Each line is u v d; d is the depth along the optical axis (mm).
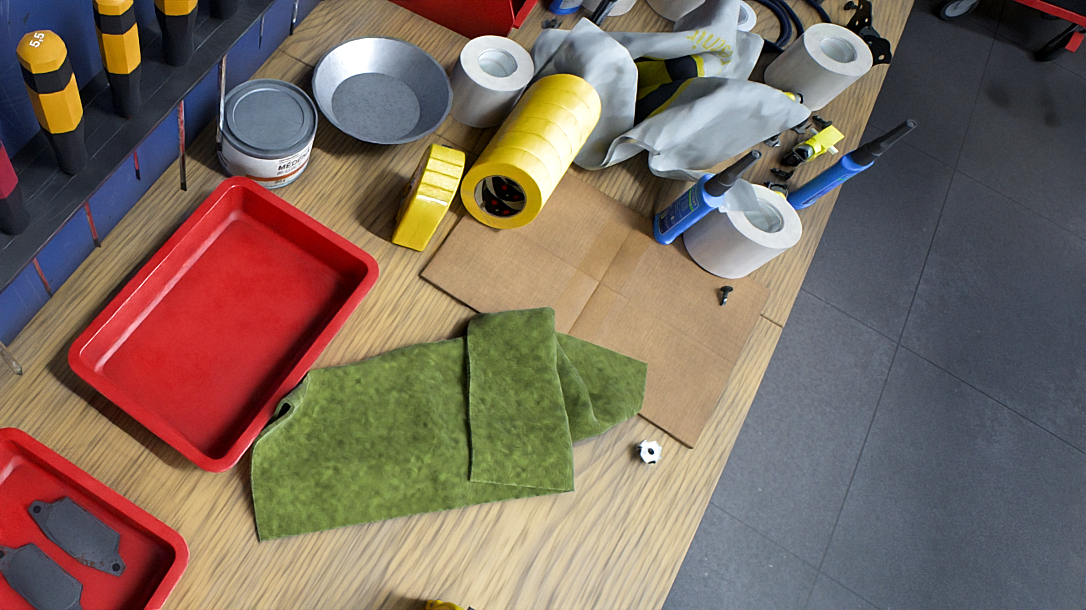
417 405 516
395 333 552
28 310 538
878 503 1443
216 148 585
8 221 366
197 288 561
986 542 1414
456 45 663
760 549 1407
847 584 1382
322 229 540
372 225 588
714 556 1402
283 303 557
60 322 553
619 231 585
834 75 597
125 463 513
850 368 1556
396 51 619
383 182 604
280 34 643
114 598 475
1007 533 1421
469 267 570
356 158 613
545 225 586
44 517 490
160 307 554
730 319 556
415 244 569
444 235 586
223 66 490
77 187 394
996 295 1630
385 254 578
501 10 622
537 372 514
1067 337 1591
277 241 577
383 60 626
